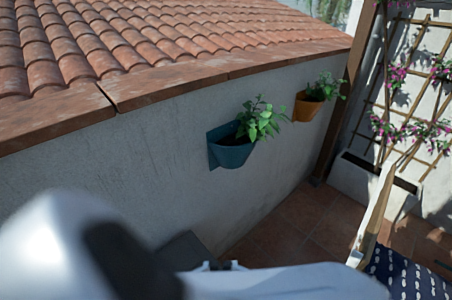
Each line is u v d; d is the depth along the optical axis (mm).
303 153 1333
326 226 1295
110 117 360
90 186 408
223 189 813
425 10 872
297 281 118
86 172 389
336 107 1185
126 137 422
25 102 379
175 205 646
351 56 990
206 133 589
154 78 478
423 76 1000
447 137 1021
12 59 1161
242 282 120
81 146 360
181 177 607
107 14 2015
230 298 82
